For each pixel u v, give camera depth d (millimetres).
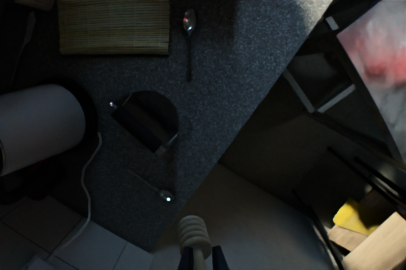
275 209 1328
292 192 1470
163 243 646
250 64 390
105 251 511
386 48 421
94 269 457
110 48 396
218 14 367
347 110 1258
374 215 987
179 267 92
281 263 876
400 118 467
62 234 482
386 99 457
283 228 1166
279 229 1131
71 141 405
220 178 1275
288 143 1368
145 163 483
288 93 1264
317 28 1126
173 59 401
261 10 357
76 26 387
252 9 358
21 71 439
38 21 398
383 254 721
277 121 1328
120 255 525
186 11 362
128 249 553
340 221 1015
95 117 445
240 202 1155
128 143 471
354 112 1257
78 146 466
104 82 429
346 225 1016
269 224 1119
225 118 430
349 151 1343
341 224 1015
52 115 347
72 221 527
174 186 496
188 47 381
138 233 560
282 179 1459
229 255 756
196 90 417
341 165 1381
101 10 375
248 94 409
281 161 1415
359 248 843
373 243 793
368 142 681
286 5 350
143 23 378
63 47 400
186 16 368
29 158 314
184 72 407
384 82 445
